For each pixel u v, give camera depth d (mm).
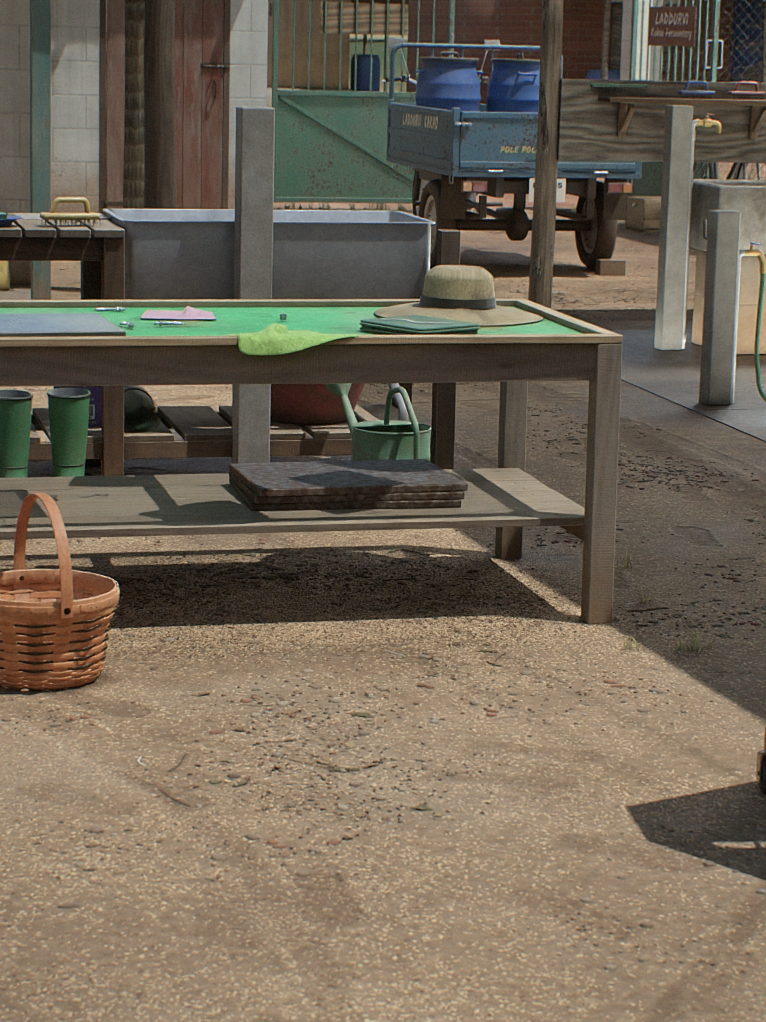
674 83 11396
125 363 5456
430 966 3654
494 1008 3502
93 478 6182
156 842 4182
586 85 11297
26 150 12992
